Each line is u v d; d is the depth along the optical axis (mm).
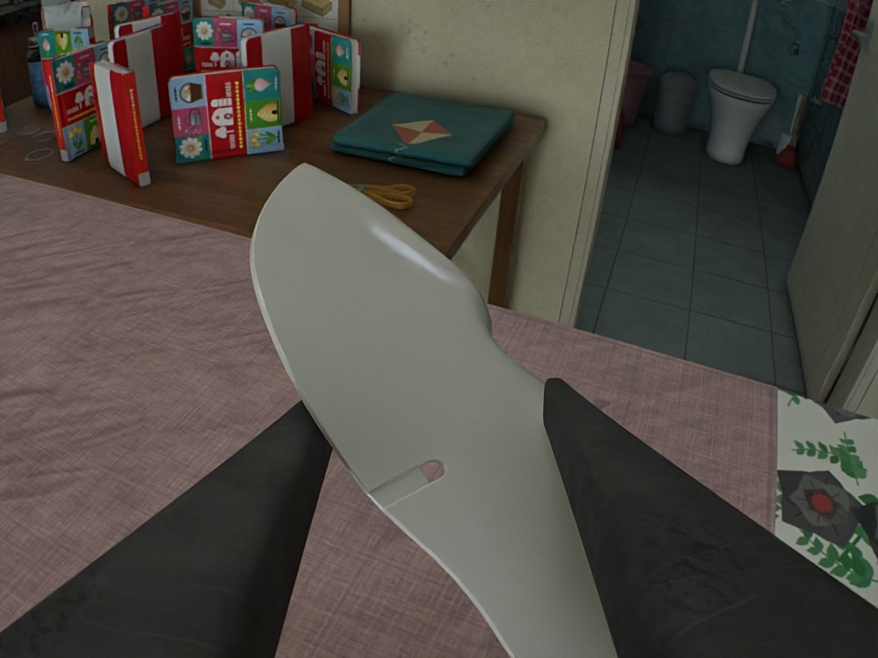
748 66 3527
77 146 1212
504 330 663
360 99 1532
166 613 66
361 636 399
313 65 1472
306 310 129
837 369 1743
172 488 481
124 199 1080
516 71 1483
